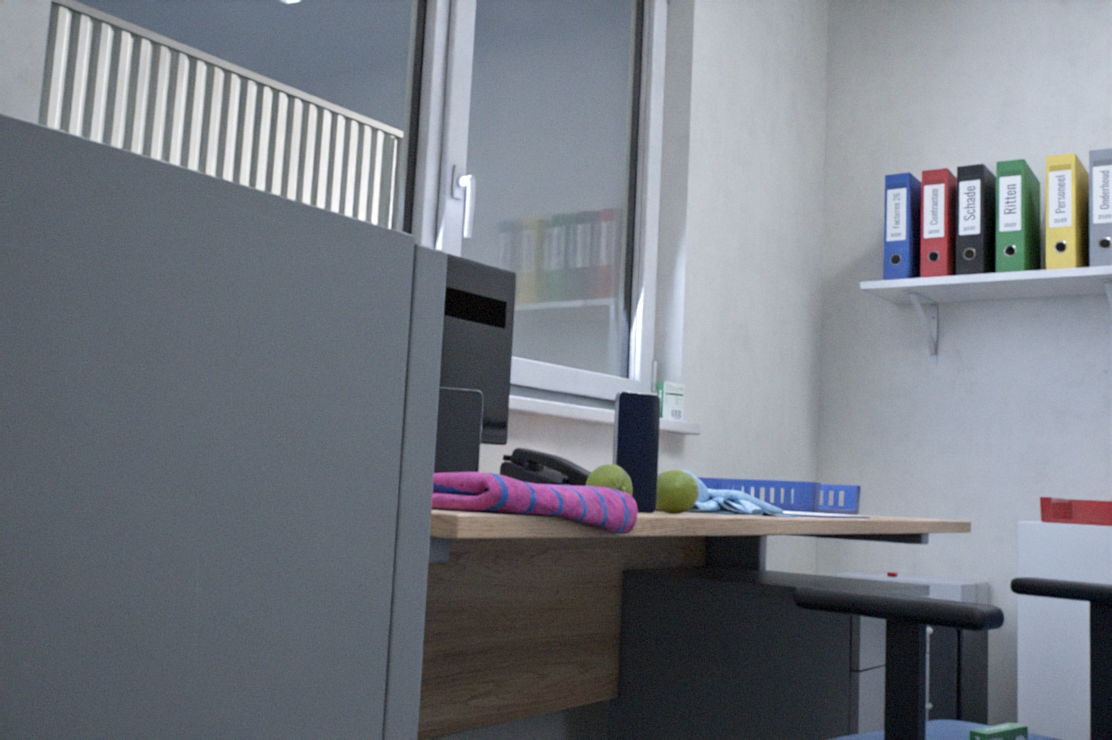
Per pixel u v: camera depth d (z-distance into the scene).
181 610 0.335
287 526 0.368
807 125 3.737
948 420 3.495
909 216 3.353
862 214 3.740
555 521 1.260
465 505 1.201
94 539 0.314
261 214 0.364
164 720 0.330
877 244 3.698
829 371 3.738
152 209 0.332
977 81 3.576
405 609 0.413
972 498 3.425
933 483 3.497
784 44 3.612
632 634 2.433
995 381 3.429
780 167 3.560
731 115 3.302
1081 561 2.815
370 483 0.399
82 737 0.309
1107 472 3.220
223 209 0.352
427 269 0.428
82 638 0.310
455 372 1.987
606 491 1.344
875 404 3.634
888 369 3.624
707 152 3.177
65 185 0.310
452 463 1.663
